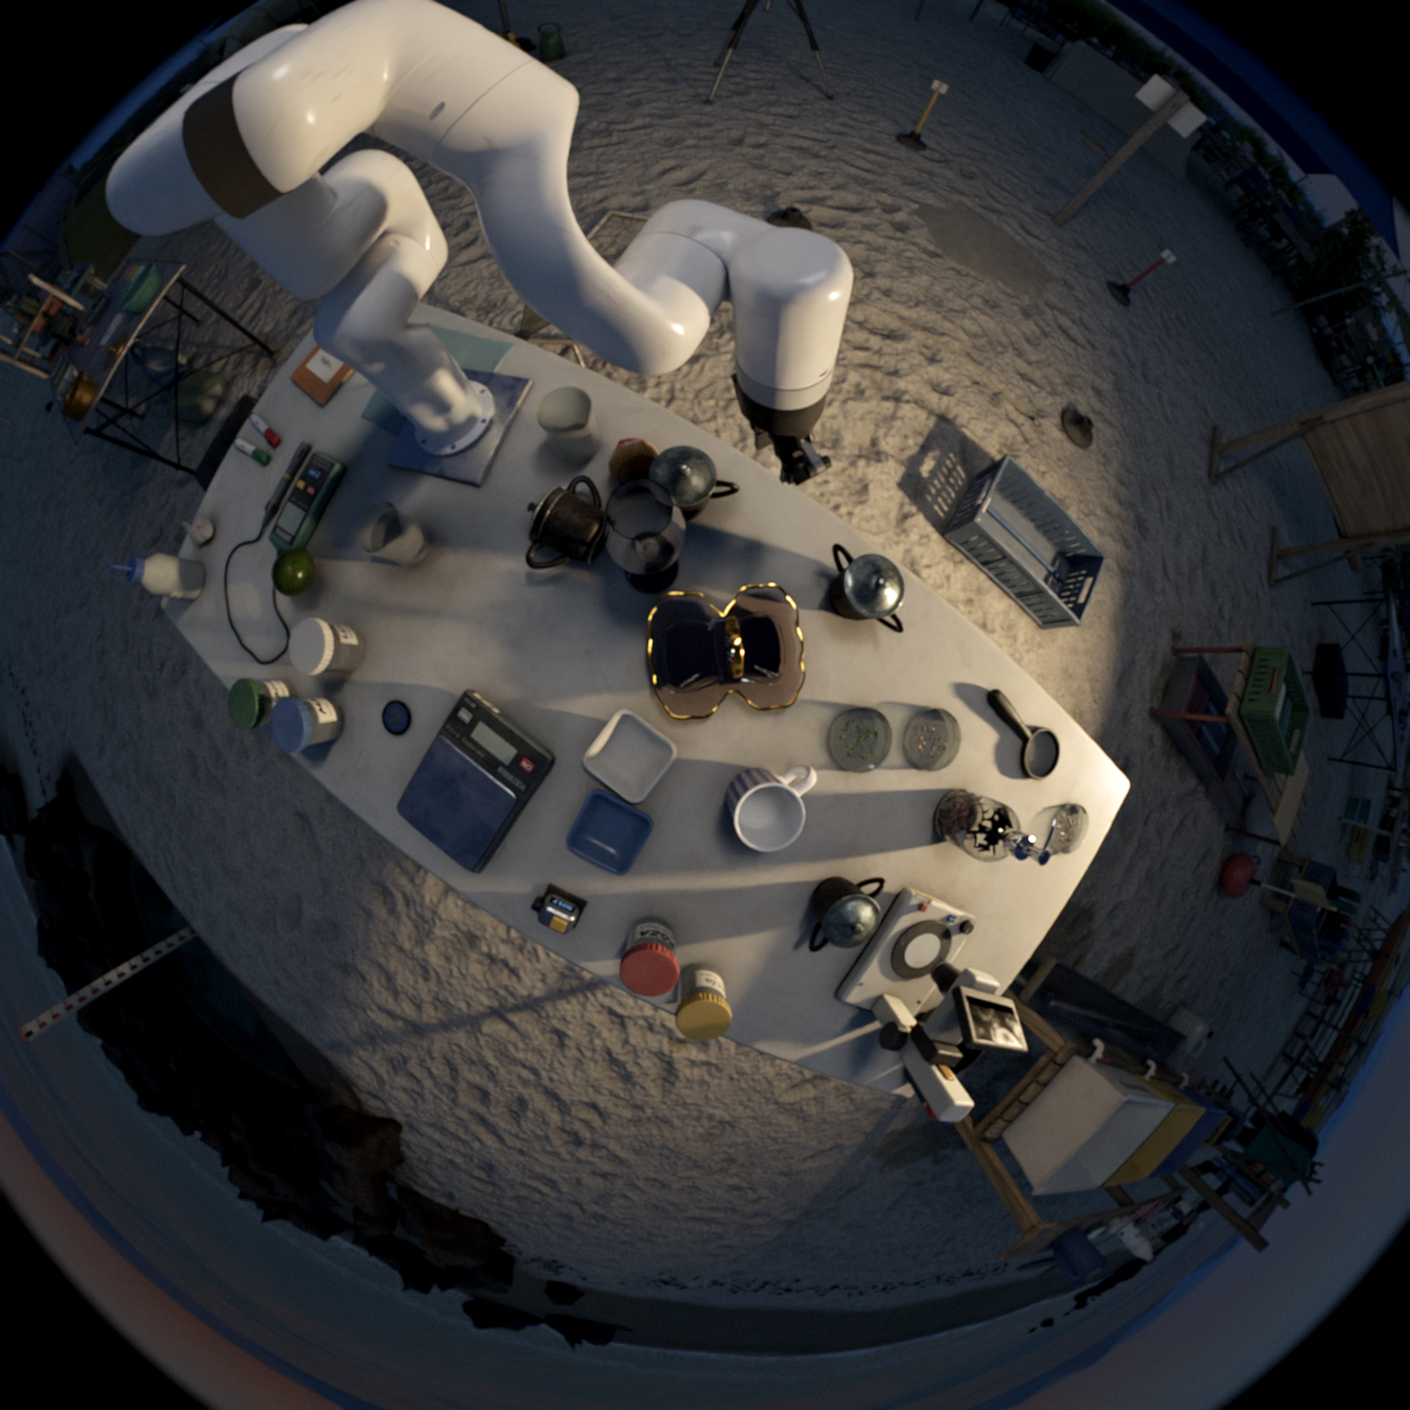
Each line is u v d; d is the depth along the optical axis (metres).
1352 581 1.760
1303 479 1.598
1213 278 1.420
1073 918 1.555
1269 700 0.935
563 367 0.577
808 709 0.642
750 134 1.178
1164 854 1.589
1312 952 1.422
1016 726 0.656
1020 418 1.380
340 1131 1.268
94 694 1.115
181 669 1.193
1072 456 1.408
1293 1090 2.991
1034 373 1.371
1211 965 1.742
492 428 0.567
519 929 0.635
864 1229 1.667
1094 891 1.555
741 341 0.266
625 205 1.196
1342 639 1.749
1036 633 1.441
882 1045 0.551
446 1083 1.407
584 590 0.608
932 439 1.363
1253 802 1.570
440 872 0.620
